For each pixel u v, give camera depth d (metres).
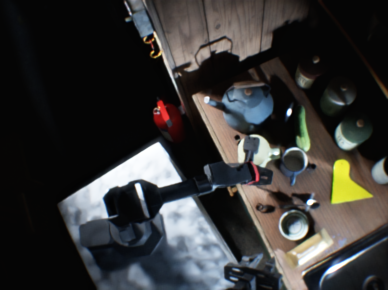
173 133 1.635
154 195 0.790
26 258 2.025
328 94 1.058
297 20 1.184
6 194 2.181
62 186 2.151
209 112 1.219
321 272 1.005
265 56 1.337
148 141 2.178
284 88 1.215
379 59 0.812
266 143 1.035
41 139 2.277
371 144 1.114
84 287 1.932
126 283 1.109
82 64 2.427
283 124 1.174
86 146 2.219
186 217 1.159
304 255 0.978
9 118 2.367
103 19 2.537
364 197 1.061
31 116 2.346
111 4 2.239
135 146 2.178
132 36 2.449
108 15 2.543
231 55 1.219
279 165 1.132
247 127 1.121
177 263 1.113
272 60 1.255
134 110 2.258
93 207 1.207
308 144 1.105
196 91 1.358
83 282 1.943
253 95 1.072
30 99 2.393
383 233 1.015
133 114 2.250
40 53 2.515
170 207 1.176
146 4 0.814
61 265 1.989
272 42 1.257
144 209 1.175
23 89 2.430
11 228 1.875
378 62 0.810
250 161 0.926
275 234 1.064
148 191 0.790
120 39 2.454
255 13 1.042
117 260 1.138
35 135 2.293
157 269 1.114
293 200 1.090
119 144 2.195
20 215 1.924
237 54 1.231
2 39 2.626
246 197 1.112
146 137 2.188
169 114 1.531
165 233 1.150
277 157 1.107
